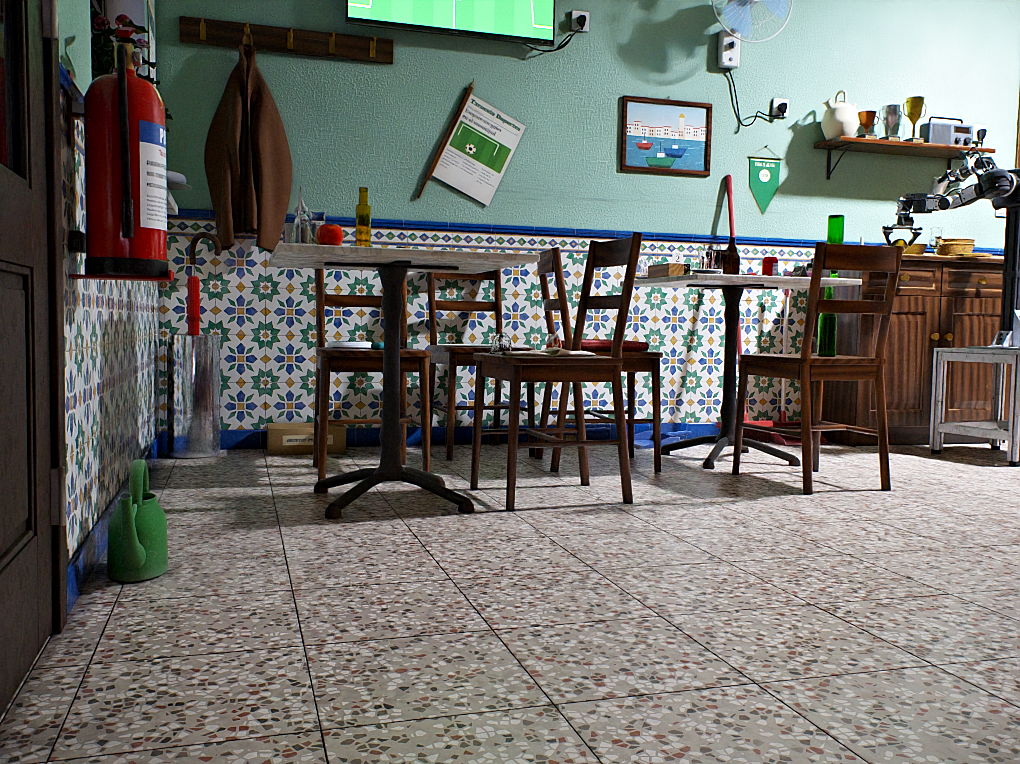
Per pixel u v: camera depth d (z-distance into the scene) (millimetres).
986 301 4419
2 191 1242
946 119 4638
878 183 4669
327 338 3935
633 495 2956
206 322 3791
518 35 4014
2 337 1259
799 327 4594
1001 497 3049
